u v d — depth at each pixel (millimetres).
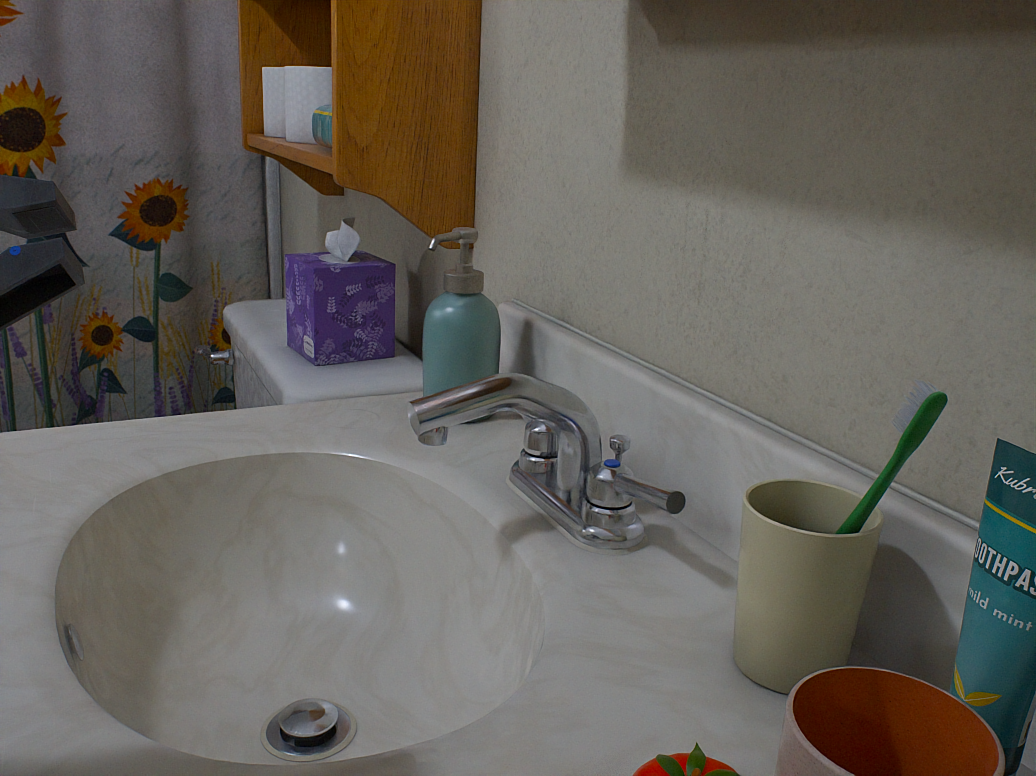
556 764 437
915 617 514
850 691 389
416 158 1023
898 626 526
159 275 1900
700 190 692
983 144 475
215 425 849
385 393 1121
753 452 629
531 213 945
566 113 862
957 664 414
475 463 792
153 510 745
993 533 399
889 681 385
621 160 785
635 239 777
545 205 916
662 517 706
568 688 494
